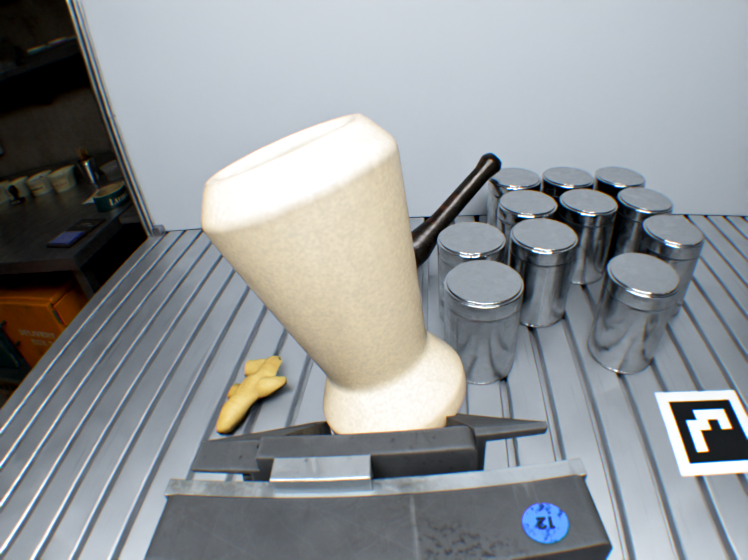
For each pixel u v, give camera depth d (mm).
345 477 88
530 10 517
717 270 529
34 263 937
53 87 1251
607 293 393
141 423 433
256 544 79
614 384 406
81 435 419
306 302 135
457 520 81
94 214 1109
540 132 623
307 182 114
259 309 576
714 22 473
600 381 412
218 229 124
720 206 641
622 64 538
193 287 640
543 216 491
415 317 160
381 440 97
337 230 122
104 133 1355
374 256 133
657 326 373
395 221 136
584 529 74
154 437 414
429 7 535
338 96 629
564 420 382
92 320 599
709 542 261
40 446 409
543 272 442
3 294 1213
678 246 411
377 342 150
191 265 697
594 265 523
